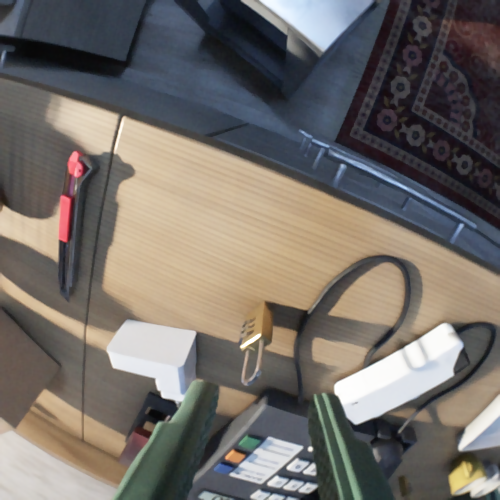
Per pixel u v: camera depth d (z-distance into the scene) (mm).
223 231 202
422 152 953
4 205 230
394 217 199
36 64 705
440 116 895
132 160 195
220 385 257
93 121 190
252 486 246
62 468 332
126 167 198
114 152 196
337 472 58
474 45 769
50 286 251
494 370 208
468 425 240
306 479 241
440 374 183
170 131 186
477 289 185
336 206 184
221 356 242
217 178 190
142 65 1017
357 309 206
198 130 366
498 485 225
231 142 367
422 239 181
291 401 237
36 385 254
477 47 769
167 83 1029
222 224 200
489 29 726
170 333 231
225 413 273
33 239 235
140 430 241
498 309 187
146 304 235
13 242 242
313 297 208
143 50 997
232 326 229
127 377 277
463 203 980
